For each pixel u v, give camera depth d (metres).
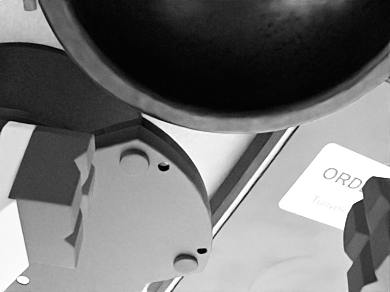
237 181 0.266
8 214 0.074
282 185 0.267
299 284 0.324
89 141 0.083
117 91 0.171
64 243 0.082
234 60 0.192
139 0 0.182
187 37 0.191
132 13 0.181
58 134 0.083
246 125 0.180
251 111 0.179
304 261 0.309
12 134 0.082
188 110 0.177
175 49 0.189
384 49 0.162
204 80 0.187
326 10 0.183
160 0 0.186
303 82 0.181
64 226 0.078
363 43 0.171
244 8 0.192
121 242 0.209
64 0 0.149
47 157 0.080
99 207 0.196
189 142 0.265
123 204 0.195
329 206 0.277
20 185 0.076
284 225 0.287
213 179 0.282
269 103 0.180
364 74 0.167
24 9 0.207
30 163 0.079
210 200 0.291
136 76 0.172
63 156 0.080
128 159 0.178
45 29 0.222
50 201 0.075
